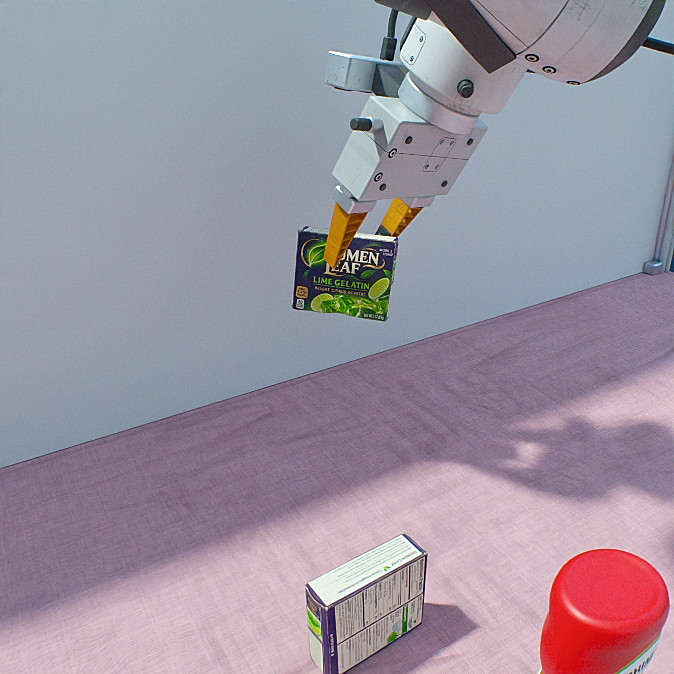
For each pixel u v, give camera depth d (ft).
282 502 2.102
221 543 1.956
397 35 2.355
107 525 2.029
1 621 1.730
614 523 1.987
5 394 2.182
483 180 2.804
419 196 1.910
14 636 1.689
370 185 1.706
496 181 2.841
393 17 1.833
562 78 1.346
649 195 3.368
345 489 2.148
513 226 2.993
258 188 2.329
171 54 2.019
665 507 2.040
